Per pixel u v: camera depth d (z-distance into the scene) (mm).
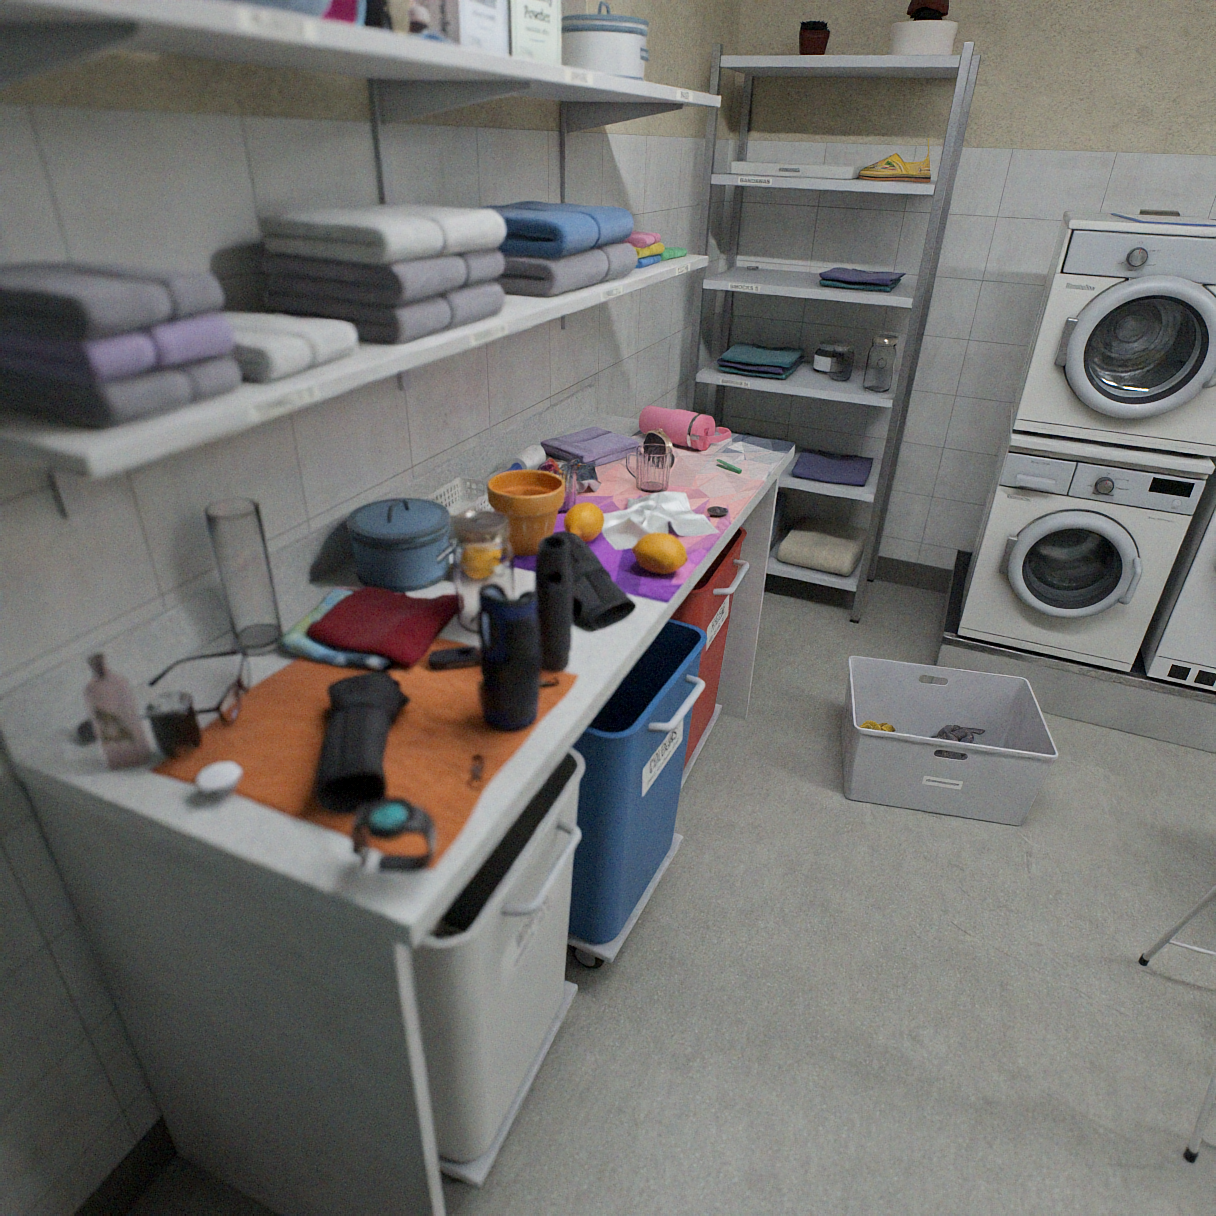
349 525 1391
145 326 768
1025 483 2378
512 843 1515
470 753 1051
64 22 706
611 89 1408
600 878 1612
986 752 2132
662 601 1414
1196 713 2507
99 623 1101
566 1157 1479
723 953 1861
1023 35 2538
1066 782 2404
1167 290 2038
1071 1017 1749
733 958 1850
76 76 926
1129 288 2069
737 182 2659
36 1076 1167
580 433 2091
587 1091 1582
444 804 969
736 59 2509
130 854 1011
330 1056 1036
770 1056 1654
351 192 1347
